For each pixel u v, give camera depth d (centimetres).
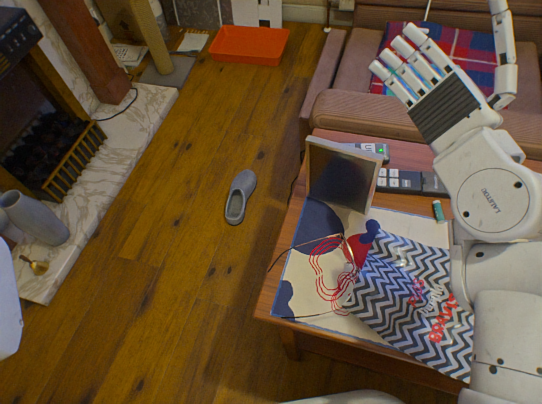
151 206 157.8
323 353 103.4
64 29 154.4
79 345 128.1
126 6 206.1
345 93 97.2
